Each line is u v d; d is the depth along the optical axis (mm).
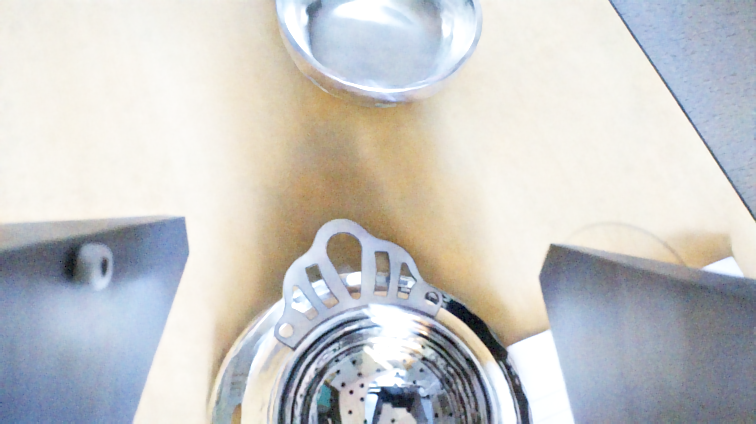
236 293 234
